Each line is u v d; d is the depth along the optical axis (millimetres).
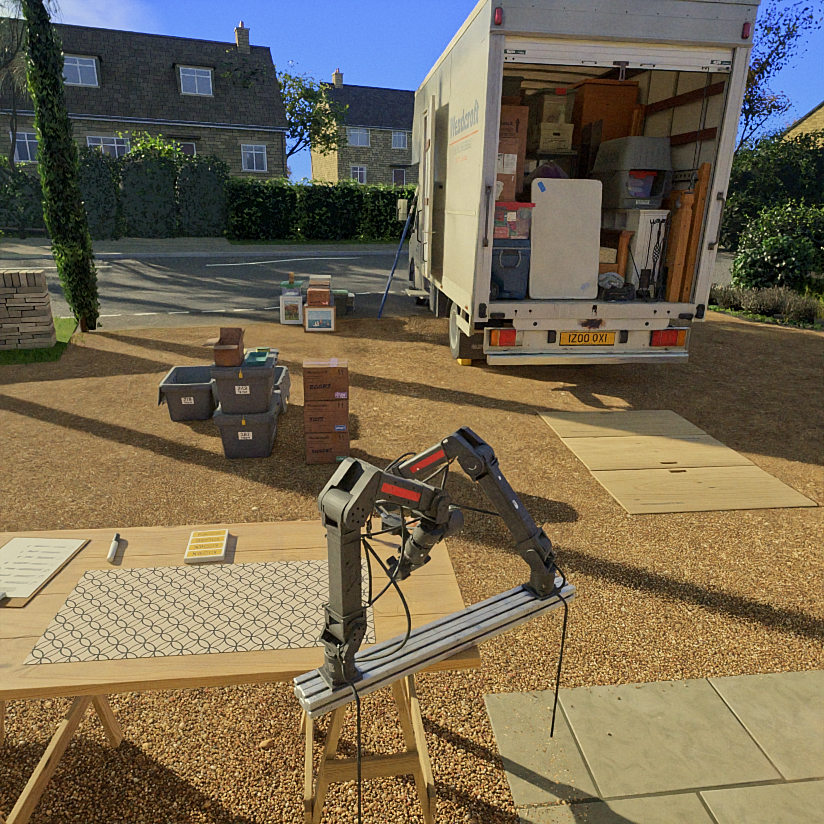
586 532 3414
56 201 7511
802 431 5058
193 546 1742
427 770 1611
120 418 5016
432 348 7686
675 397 5897
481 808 1836
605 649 2511
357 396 5708
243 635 1412
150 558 1708
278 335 8231
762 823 1809
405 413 5275
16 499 3643
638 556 3185
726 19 4934
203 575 1634
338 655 1193
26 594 1533
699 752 2039
